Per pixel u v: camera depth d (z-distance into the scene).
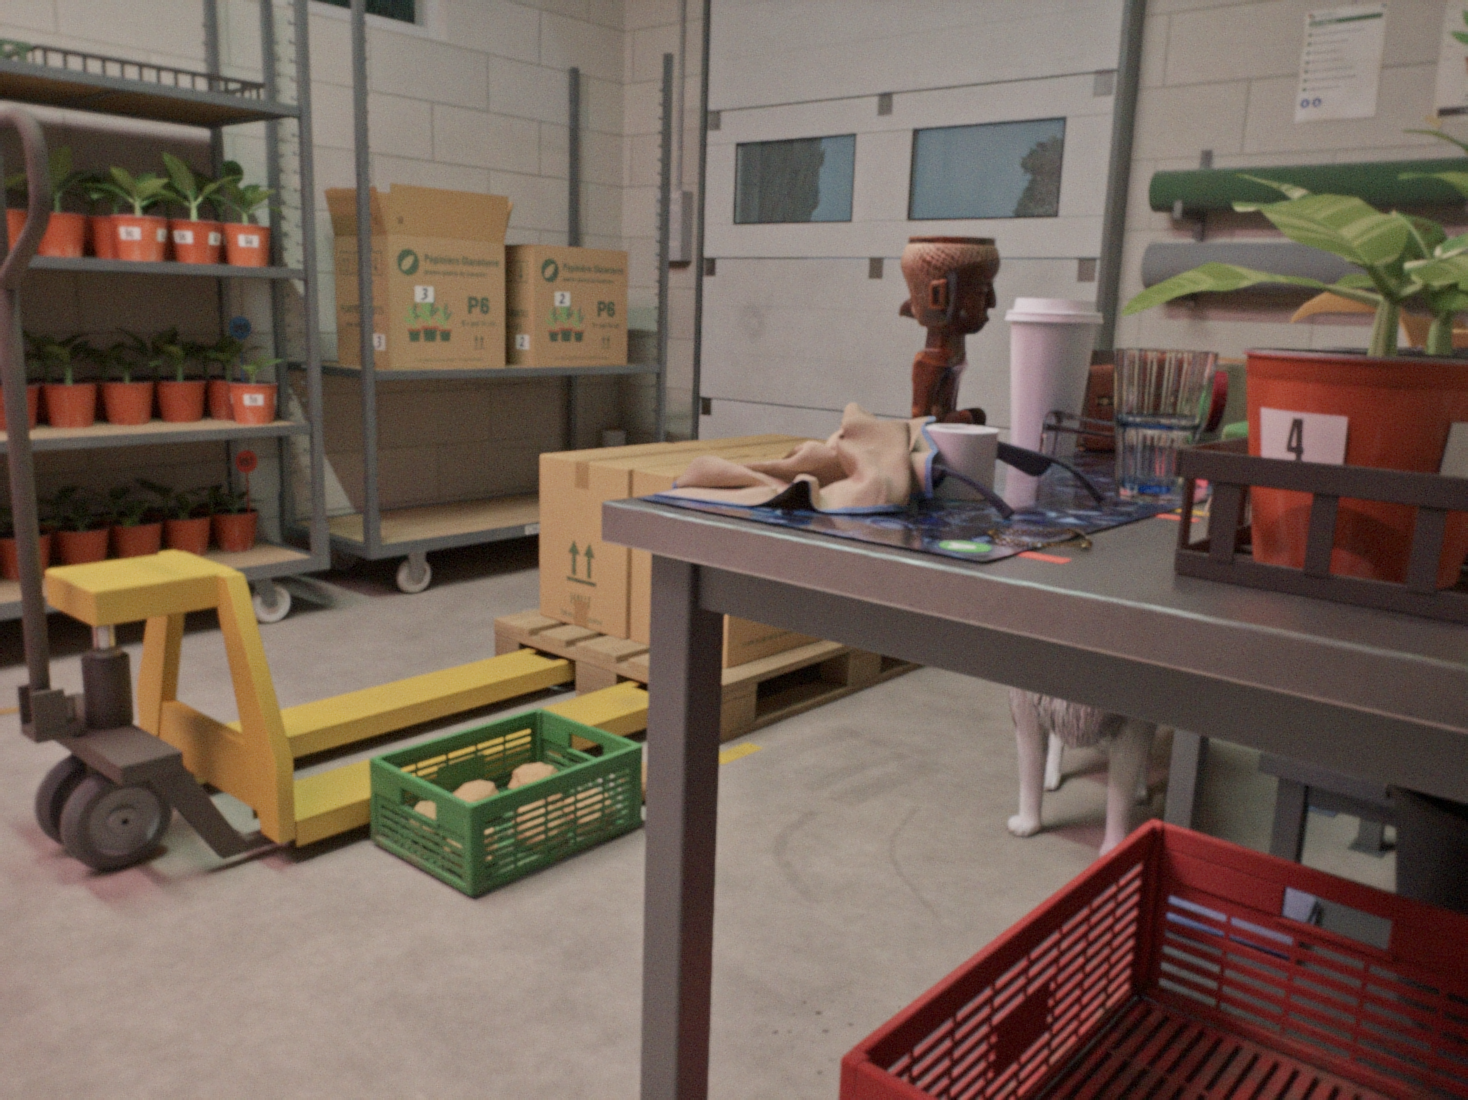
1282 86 3.389
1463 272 0.602
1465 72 3.100
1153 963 1.353
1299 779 1.743
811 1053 1.610
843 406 4.415
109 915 1.899
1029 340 1.157
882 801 2.445
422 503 4.605
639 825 2.293
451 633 3.552
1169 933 1.522
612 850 2.185
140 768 1.907
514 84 4.626
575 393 5.041
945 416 1.015
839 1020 1.687
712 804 0.882
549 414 5.019
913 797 2.471
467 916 1.934
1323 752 0.573
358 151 3.560
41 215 1.710
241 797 2.130
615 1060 1.581
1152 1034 1.306
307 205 3.424
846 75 4.221
